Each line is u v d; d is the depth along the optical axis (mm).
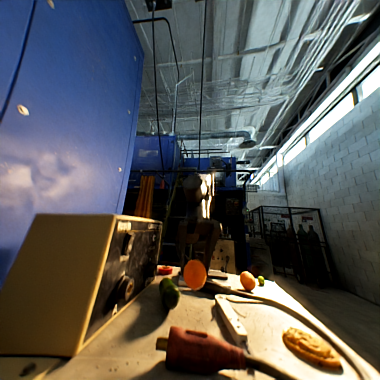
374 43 3856
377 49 3758
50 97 602
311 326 413
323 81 5426
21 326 297
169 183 3000
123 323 354
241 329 326
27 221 536
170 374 250
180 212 3379
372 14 4047
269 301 497
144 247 472
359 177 3944
